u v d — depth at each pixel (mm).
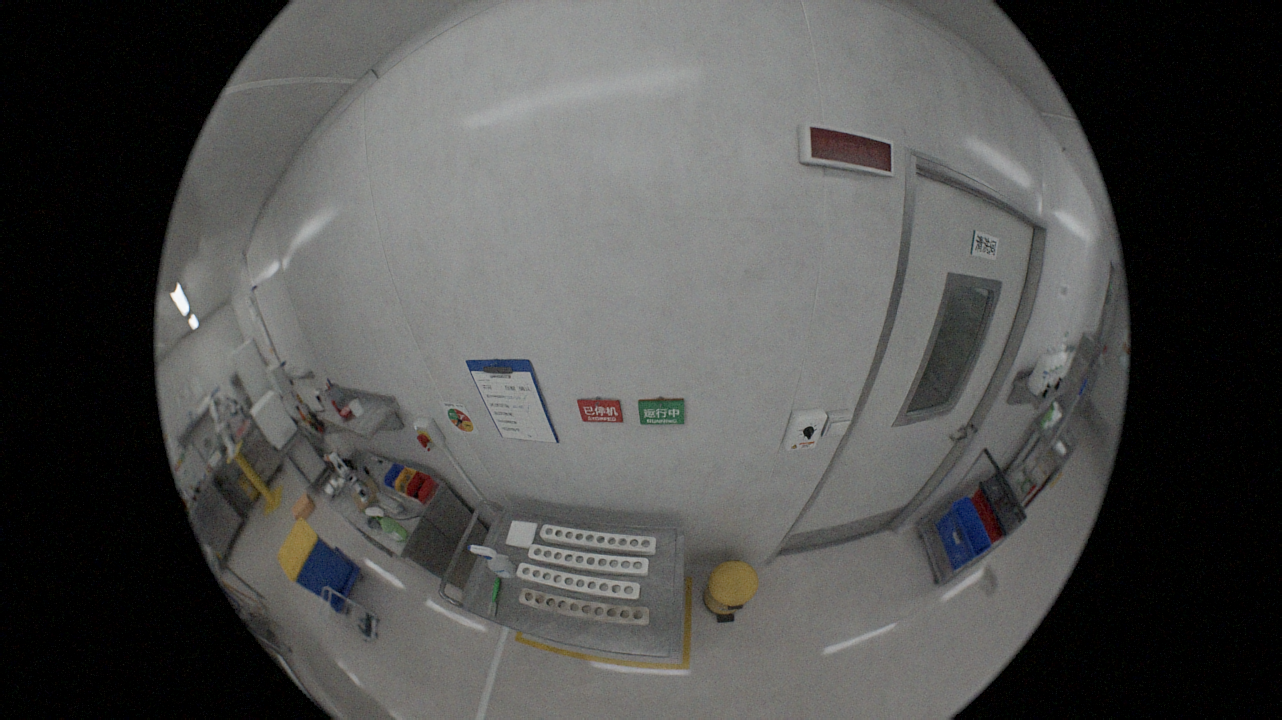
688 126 437
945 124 292
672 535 936
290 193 483
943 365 1087
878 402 769
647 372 709
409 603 983
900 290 521
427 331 727
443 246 592
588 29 340
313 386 1104
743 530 1110
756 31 312
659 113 429
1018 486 603
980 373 656
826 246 512
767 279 565
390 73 342
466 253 598
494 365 739
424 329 724
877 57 270
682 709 606
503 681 693
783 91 373
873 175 417
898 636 572
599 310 640
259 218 495
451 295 658
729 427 778
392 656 554
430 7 210
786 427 761
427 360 785
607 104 426
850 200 455
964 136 282
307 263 645
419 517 920
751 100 394
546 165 493
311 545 678
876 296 545
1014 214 334
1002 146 227
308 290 712
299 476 1338
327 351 878
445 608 1043
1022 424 696
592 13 318
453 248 594
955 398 730
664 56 367
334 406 835
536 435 860
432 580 1203
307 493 1470
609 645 571
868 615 802
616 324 653
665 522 1100
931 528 1079
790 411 733
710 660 861
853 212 466
